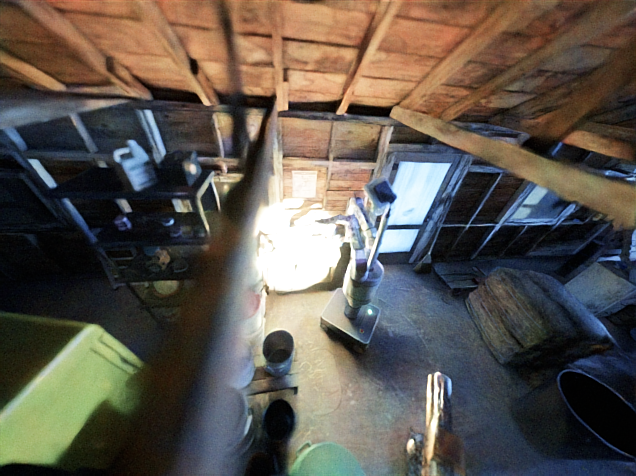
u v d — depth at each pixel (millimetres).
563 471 1808
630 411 1640
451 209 3187
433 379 1995
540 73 1640
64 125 1904
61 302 2657
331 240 2764
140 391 160
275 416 1941
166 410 154
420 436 1861
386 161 2453
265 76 1648
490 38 1158
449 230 3478
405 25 1213
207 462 150
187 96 1875
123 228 1686
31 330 1191
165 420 150
